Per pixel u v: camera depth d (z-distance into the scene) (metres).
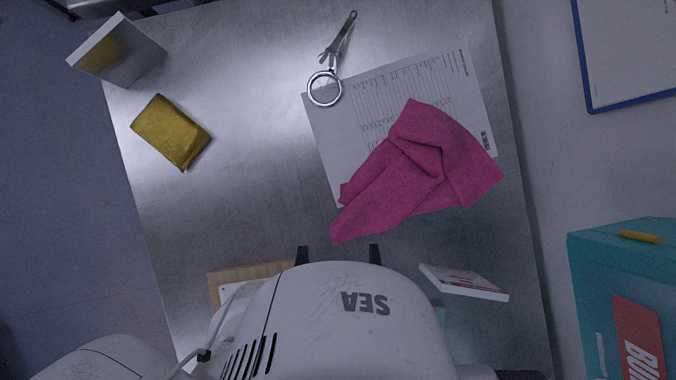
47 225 1.384
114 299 1.412
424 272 0.458
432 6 0.457
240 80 0.467
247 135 0.474
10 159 1.359
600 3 0.320
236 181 0.480
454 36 0.460
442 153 0.456
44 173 1.364
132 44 0.405
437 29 0.460
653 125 0.304
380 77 0.465
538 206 0.503
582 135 0.388
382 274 0.097
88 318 1.420
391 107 0.469
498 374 0.083
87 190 1.370
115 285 1.407
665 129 0.294
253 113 0.471
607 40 0.321
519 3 0.446
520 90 0.485
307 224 0.485
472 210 0.482
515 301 0.495
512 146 0.474
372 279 0.092
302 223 0.485
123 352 0.224
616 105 0.328
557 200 0.457
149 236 0.488
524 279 0.492
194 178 0.480
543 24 0.411
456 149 0.445
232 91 0.468
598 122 0.362
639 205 0.335
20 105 1.339
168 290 0.495
